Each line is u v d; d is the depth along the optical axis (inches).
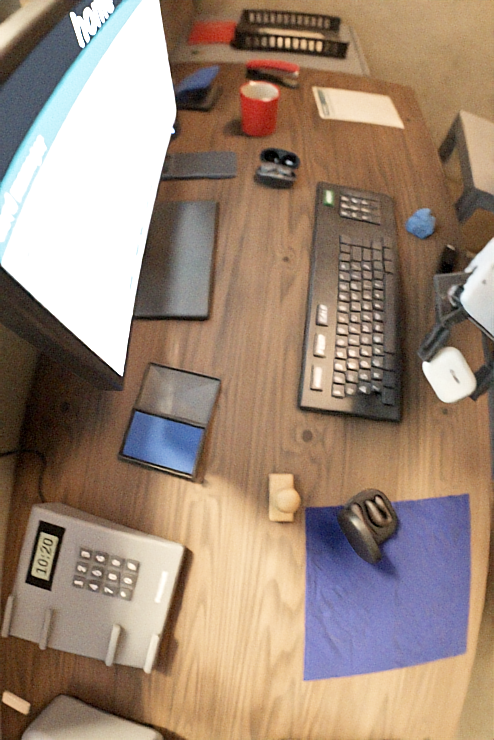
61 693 14.16
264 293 21.32
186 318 20.56
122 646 14.28
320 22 36.32
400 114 27.59
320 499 17.74
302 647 15.31
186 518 17.51
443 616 15.42
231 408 19.25
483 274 11.15
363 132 26.38
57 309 9.03
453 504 17.37
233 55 32.19
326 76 29.49
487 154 27.41
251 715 14.04
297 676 14.78
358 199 22.70
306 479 18.07
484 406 19.07
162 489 17.96
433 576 16.19
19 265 7.05
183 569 16.69
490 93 41.34
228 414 19.15
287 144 25.62
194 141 25.80
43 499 17.45
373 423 18.91
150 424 18.45
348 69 31.46
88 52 8.05
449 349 12.75
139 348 20.32
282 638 15.50
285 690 14.52
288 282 21.55
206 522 17.45
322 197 22.97
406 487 17.80
